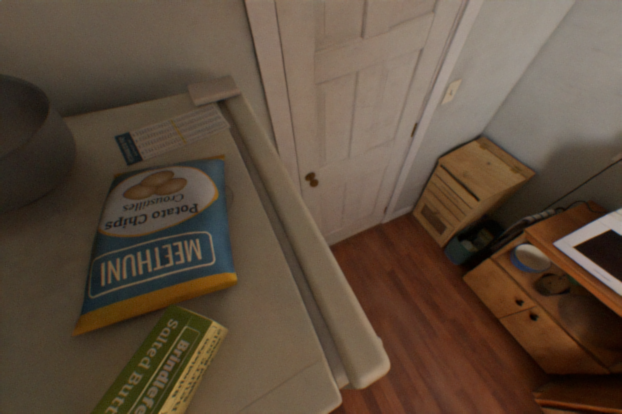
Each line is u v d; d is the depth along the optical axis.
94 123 0.597
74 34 0.653
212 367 0.331
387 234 2.296
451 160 1.798
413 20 0.991
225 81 0.656
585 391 1.444
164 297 0.361
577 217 1.432
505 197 1.806
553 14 1.312
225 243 0.393
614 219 1.112
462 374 1.742
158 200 0.397
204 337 0.295
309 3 0.792
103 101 0.760
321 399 0.310
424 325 1.891
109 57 0.699
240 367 0.329
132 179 0.431
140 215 0.385
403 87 1.211
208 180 0.436
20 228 0.454
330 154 1.331
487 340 1.842
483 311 1.939
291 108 1.019
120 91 0.757
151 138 0.566
